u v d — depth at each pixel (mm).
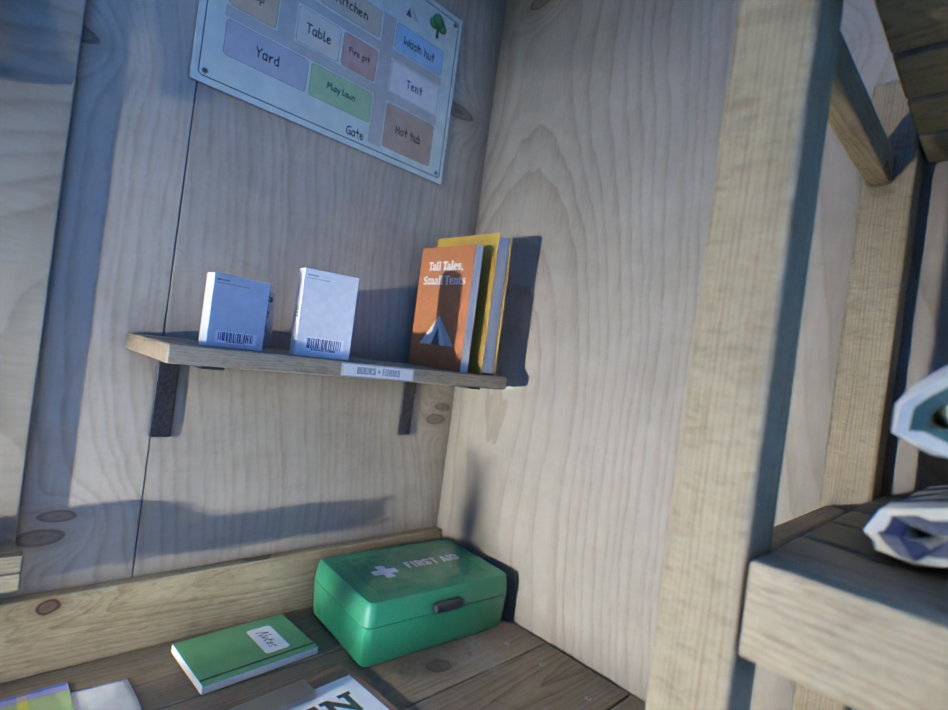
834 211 601
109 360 636
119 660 641
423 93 914
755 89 291
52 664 605
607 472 775
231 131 708
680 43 758
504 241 837
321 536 857
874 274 530
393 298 913
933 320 531
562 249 874
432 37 917
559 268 875
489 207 1009
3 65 539
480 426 970
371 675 678
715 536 283
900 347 547
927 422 268
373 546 904
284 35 742
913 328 541
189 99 671
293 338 628
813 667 246
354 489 893
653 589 709
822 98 289
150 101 642
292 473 813
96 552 644
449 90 953
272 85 737
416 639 738
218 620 732
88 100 600
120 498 657
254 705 578
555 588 820
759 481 274
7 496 571
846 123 424
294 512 821
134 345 610
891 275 520
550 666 753
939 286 530
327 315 639
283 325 782
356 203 848
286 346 788
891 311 517
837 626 241
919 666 220
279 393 787
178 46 657
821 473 586
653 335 744
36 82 558
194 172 682
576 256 852
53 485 609
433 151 940
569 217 870
